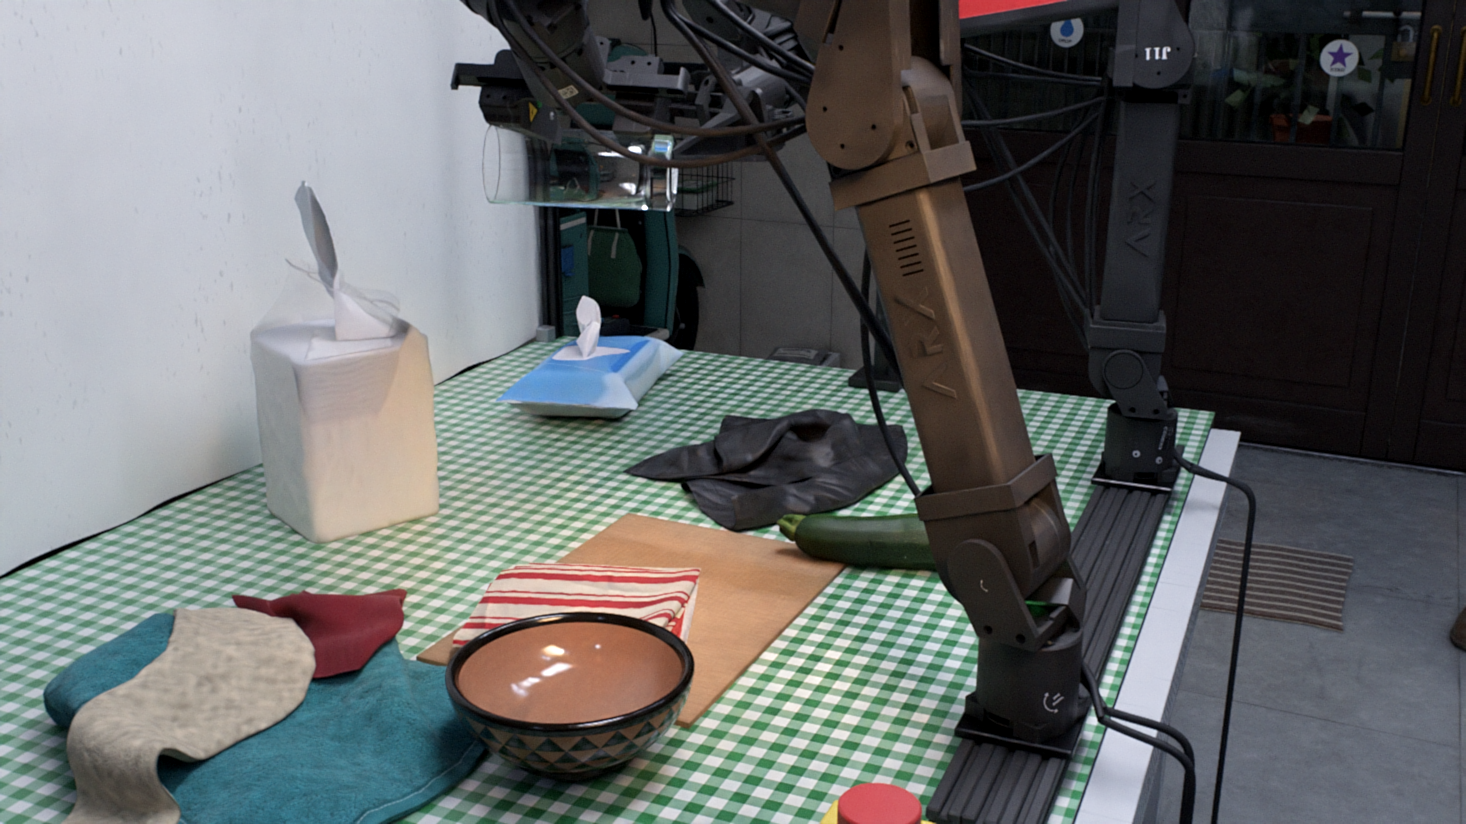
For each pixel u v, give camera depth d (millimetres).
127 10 1155
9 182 1076
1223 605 2862
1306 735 2388
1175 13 1118
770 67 890
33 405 1121
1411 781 2255
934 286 794
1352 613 2842
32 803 808
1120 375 1214
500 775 840
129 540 1175
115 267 1172
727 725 897
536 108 1059
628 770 846
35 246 1104
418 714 860
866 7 757
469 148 1633
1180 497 1289
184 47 1213
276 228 1348
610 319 3782
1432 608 2867
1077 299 1276
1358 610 2855
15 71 1068
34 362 1117
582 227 3441
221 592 1080
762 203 4229
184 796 792
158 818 768
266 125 1317
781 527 1138
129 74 1165
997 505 799
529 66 918
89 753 783
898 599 1077
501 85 1034
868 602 1072
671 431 1461
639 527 1200
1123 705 931
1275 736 2384
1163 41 1127
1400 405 3648
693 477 1285
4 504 1104
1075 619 836
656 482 1316
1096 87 1224
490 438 1435
